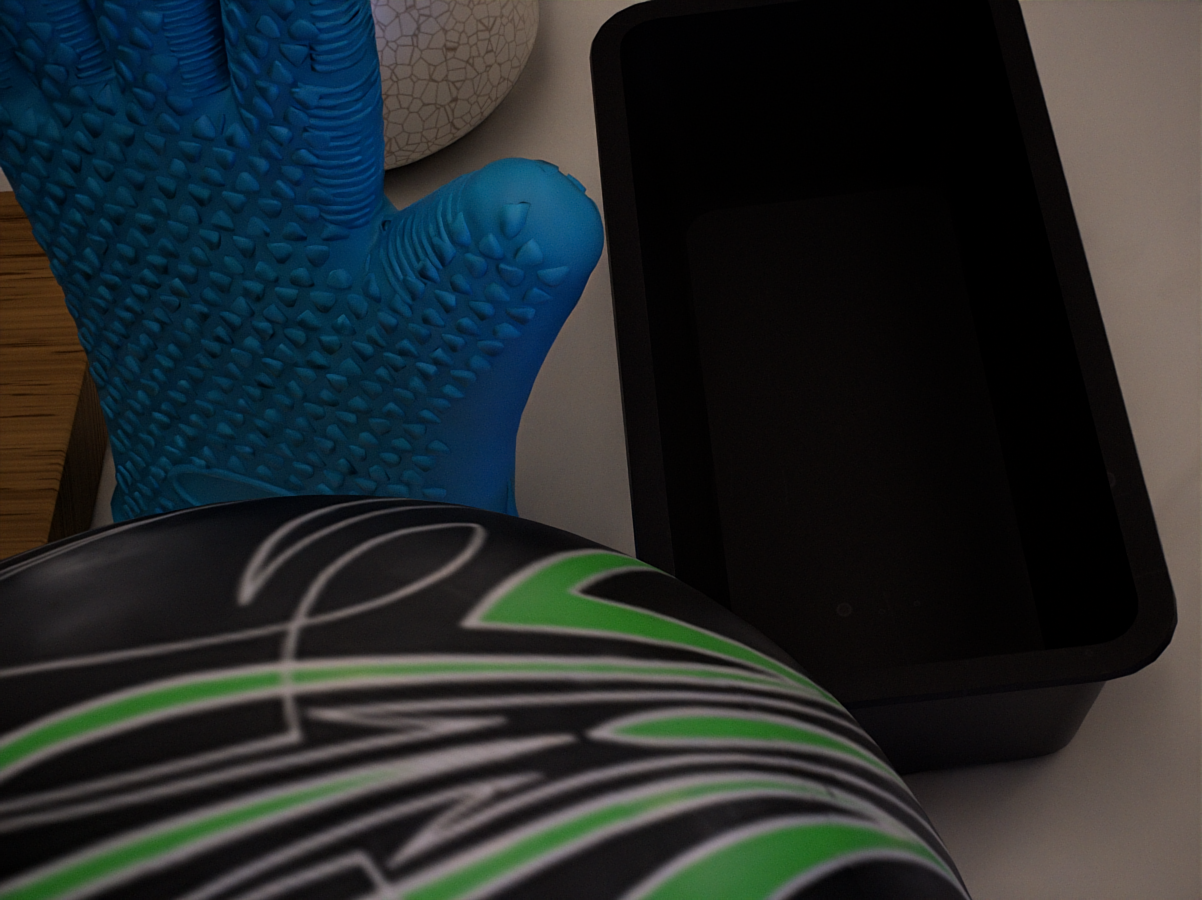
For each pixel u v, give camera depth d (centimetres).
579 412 73.8
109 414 67.7
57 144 58.2
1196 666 66.1
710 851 38.2
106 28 53.9
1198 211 76.3
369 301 57.7
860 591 68.6
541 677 39.4
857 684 58.0
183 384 63.4
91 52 55.7
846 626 67.9
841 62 74.8
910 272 75.8
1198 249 75.3
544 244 53.7
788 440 72.2
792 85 75.3
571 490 72.0
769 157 77.1
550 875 36.5
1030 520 68.7
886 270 76.0
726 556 69.7
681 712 40.2
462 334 56.7
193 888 35.0
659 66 74.5
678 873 37.6
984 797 64.2
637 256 67.4
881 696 57.8
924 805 64.3
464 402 59.3
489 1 77.5
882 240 76.8
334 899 35.2
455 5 76.4
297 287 58.2
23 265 75.9
